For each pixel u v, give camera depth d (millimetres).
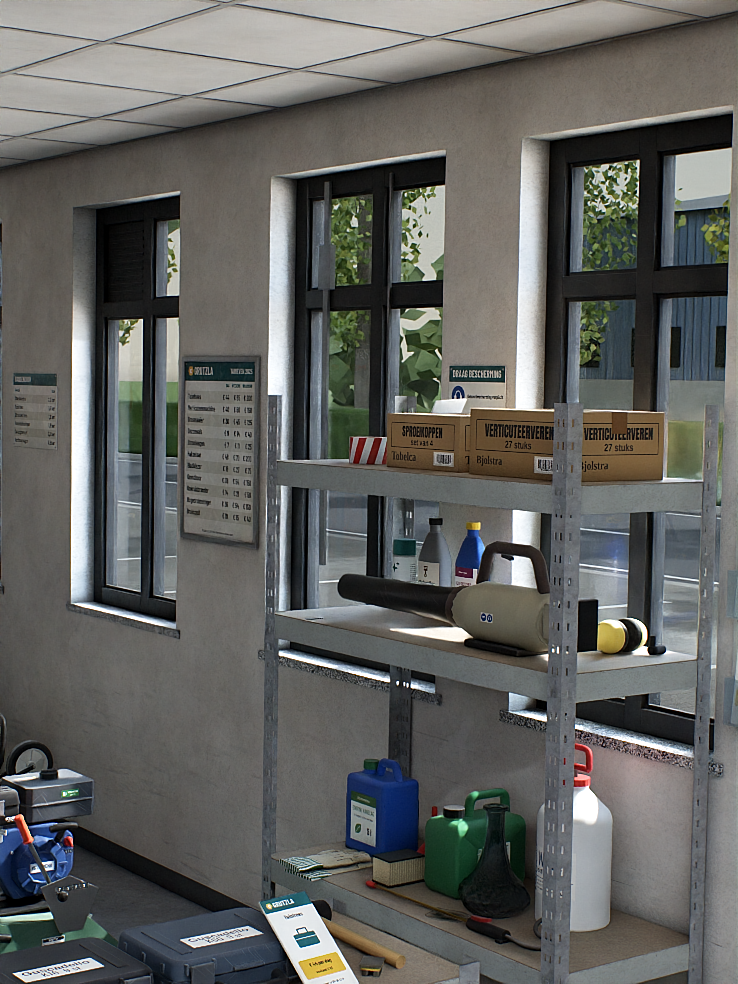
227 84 5085
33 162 6996
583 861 4183
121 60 4716
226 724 5904
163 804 6269
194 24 4229
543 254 4690
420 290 5147
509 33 4281
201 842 6059
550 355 4696
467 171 4803
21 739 7224
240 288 5764
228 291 5825
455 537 4885
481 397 4772
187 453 6056
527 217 4648
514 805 4709
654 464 4073
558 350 4670
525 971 3956
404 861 4564
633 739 4373
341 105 5276
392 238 5292
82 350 6789
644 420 4045
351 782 4886
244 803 5824
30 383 7062
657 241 4382
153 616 6482
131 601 6634
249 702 5783
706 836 4147
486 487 4025
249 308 5722
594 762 4452
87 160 6620
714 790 4123
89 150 6597
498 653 4129
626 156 4466
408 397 5031
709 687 4115
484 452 4157
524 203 4639
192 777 6098
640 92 4262
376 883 4526
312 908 3055
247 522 5752
